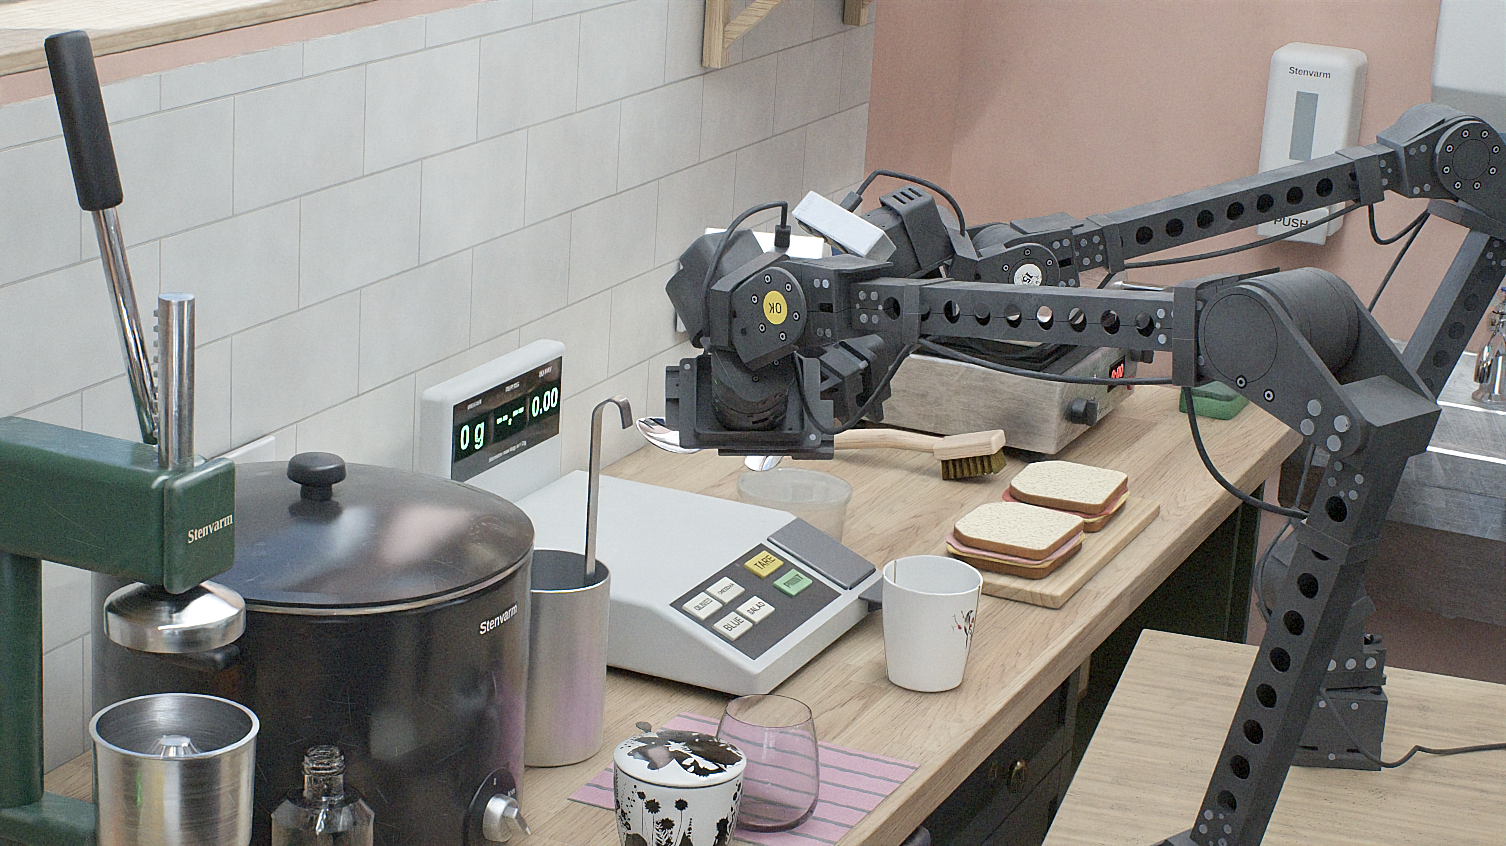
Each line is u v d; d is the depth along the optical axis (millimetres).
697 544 2607
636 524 2650
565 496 2716
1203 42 3754
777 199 3374
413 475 2171
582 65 2855
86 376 2187
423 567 1993
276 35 2361
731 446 2144
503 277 2779
